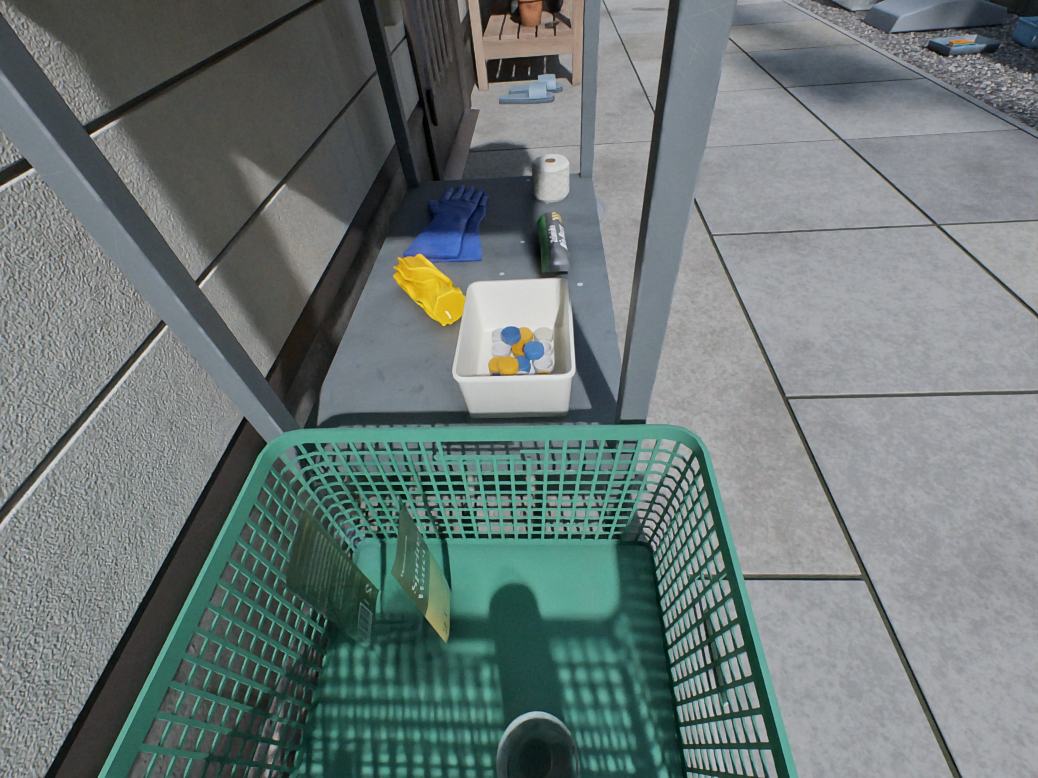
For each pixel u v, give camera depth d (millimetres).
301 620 675
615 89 2177
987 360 918
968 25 2452
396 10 1020
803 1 3165
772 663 600
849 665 593
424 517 598
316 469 525
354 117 894
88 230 344
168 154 457
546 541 632
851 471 776
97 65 387
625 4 3481
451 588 605
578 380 654
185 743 469
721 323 1042
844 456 796
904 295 1065
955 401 857
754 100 1962
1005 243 1171
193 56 492
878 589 651
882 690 573
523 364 659
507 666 541
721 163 1581
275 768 456
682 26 243
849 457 794
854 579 667
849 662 595
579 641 553
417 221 995
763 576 678
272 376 621
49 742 339
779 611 641
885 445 805
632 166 1612
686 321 1054
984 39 2222
